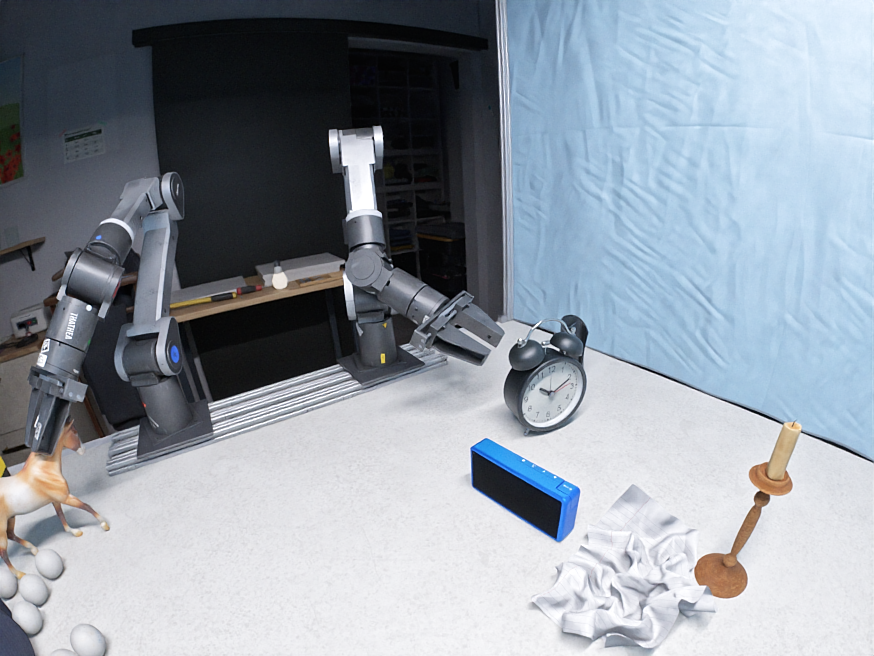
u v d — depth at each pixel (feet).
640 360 2.486
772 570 1.016
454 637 0.976
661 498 1.428
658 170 2.026
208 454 1.764
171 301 4.581
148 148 4.638
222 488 1.546
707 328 2.038
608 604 0.979
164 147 4.619
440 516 1.437
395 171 13.489
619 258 2.401
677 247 2.076
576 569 1.060
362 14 5.646
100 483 1.477
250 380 6.466
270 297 4.702
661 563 1.117
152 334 1.730
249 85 4.991
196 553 1.203
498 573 1.186
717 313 1.963
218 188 5.280
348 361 2.537
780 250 1.610
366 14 5.681
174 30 3.991
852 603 0.784
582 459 1.700
